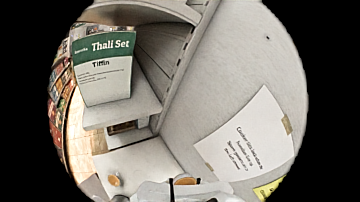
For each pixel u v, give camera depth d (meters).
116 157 0.288
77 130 0.591
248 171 0.107
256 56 0.088
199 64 0.200
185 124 0.291
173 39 0.220
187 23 0.162
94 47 0.092
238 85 0.137
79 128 0.643
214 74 0.176
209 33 0.149
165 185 0.118
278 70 0.056
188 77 0.240
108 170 0.210
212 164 0.211
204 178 0.255
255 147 0.107
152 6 0.066
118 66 0.180
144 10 0.094
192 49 0.190
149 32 0.345
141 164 0.327
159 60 0.305
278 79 0.061
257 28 0.056
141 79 0.399
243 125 0.134
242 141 0.136
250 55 0.098
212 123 0.204
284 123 0.052
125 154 0.327
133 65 0.477
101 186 0.147
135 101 0.292
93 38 0.073
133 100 0.291
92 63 0.115
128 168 0.279
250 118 0.121
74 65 0.068
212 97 0.193
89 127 0.148
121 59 0.172
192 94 0.241
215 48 0.154
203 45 0.174
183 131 0.307
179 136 0.335
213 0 0.072
